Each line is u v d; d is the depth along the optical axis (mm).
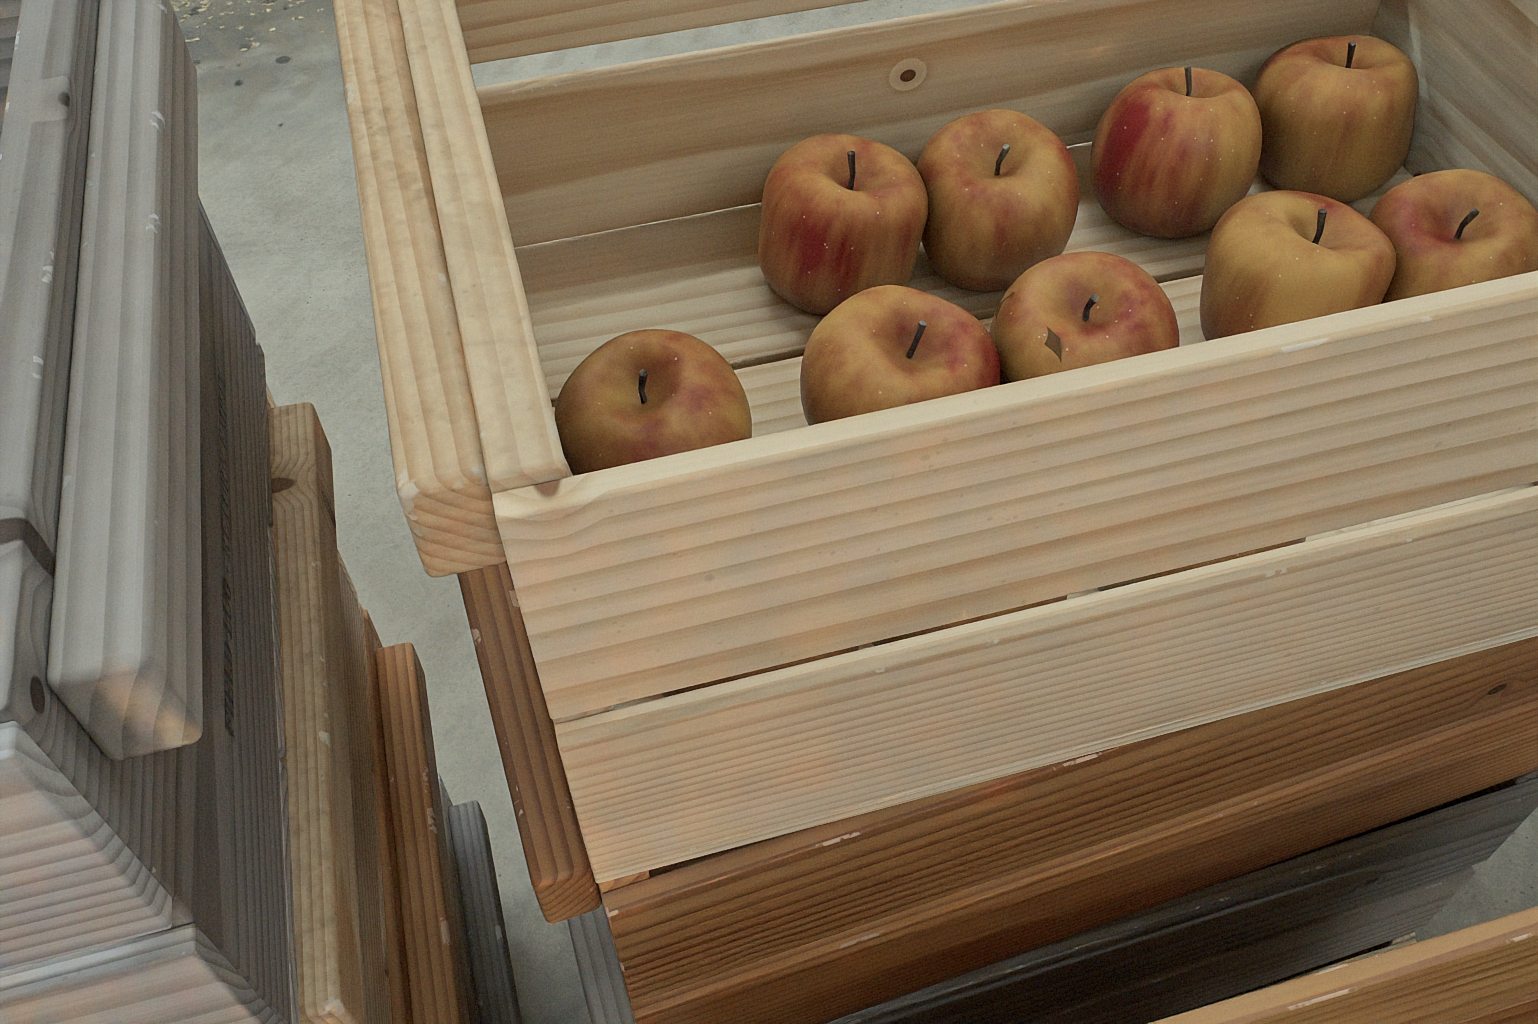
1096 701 402
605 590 294
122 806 282
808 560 307
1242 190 562
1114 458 309
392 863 615
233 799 366
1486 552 398
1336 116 557
